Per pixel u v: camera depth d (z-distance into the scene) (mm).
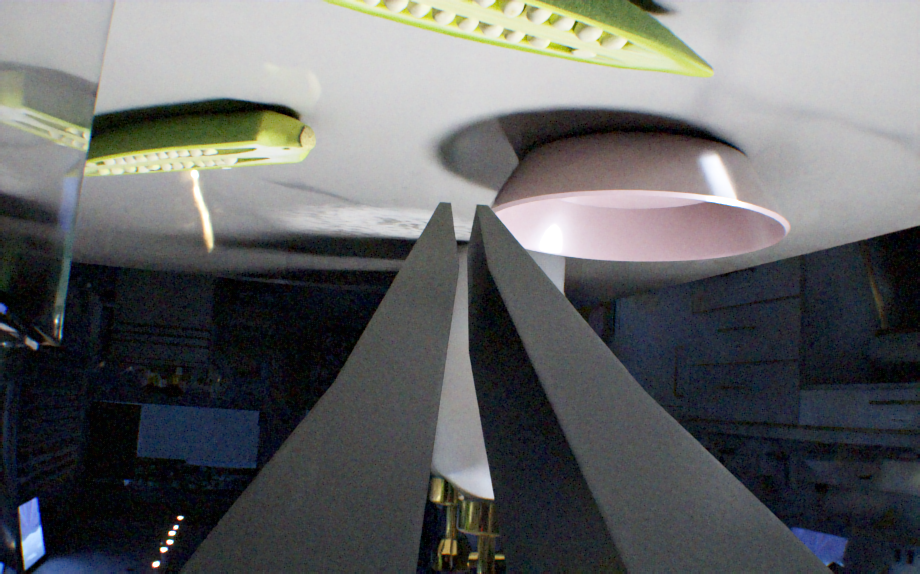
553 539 76
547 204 298
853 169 257
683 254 305
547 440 75
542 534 79
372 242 433
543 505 78
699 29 172
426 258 93
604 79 202
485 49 189
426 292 87
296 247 464
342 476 63
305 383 9869
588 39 152
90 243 499
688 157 228
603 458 68
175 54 203
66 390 7721
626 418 73
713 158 231
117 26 188
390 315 82
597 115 226
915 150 233
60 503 8027
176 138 244
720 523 63
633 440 71
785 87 198
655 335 3180
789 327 2391
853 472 2411
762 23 167
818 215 316
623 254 314
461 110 229
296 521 59
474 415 394
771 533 63
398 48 192
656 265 444
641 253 312
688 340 2937
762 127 227
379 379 74
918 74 182
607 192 222
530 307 86
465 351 401
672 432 72
